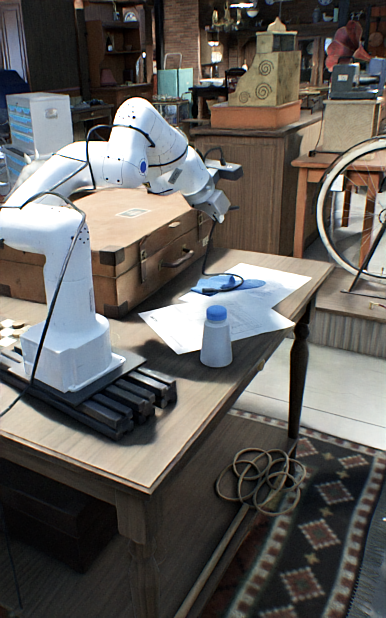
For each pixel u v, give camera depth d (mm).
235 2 9223
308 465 1911
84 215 888
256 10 9668
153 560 938
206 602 1238
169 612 1215
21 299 1408
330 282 2863
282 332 1202
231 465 1625
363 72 6381
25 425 922
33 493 1316
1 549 1394
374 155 3071
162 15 9423
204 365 1071
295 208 3546
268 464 1615
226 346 1053
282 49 3170
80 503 1278
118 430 870
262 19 10637
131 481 791
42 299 1369
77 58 7159
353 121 3221
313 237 4060
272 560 1561
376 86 4928
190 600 1216
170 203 1574
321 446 1998
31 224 886
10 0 6235
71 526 1266
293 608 1422
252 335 1171
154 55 10776
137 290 1326
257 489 1536
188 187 1215
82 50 7135
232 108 3231
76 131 7389
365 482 1825
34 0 6349
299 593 1461
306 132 3463
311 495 1782
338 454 1954
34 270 1345
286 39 3325
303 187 3189
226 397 977
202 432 901
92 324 952
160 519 907
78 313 923
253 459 1648
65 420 930
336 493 1784
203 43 10253
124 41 7876
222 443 1735
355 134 3241
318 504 1745
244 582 1501
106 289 1257
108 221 1434
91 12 7183
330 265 1522
